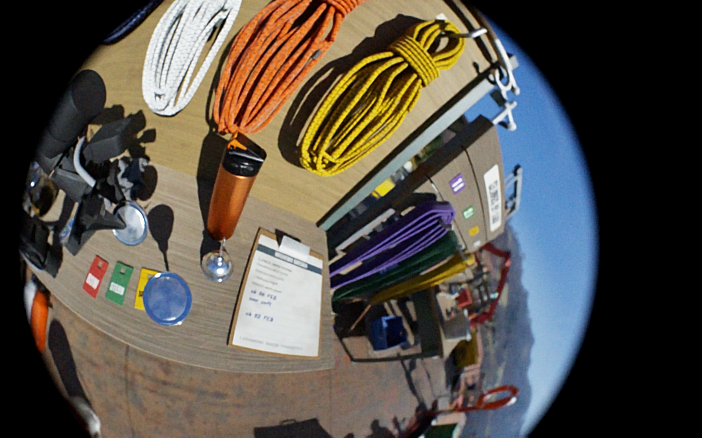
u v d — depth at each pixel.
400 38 0.096
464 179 0.330
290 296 0.406
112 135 0.053
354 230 0.587
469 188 0.352
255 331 0.315
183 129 0.276
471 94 0.149
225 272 0.323
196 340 0.240
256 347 0.297
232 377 0.756
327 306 0.459
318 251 0.549
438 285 0.930
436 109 0.235
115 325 0.140
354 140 0.297
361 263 0.750
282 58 0.153
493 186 0.315
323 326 0.418
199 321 0.262
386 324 1.475
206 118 0.270
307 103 0.273
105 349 0.312
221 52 0.143
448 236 0.473
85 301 0.101
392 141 0.337
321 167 0.348
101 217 0.088
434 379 1.836
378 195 1.246
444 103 0.213
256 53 0.132
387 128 0.245
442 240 0.486
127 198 0.224
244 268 0.378
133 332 0.163
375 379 1.289
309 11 0.084
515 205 0.744
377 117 0.248
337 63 0.192
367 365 1.338
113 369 0.287
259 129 0.289
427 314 0.931
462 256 0.561
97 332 0.318
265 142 0.350
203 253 0.334
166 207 0.317
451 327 0.741
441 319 0.835
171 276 0.178
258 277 0.383
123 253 0.208
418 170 0.396
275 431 0.639
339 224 2.222
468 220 0.477
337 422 0.860
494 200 0.363
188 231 0.332
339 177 0.444
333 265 0.639
